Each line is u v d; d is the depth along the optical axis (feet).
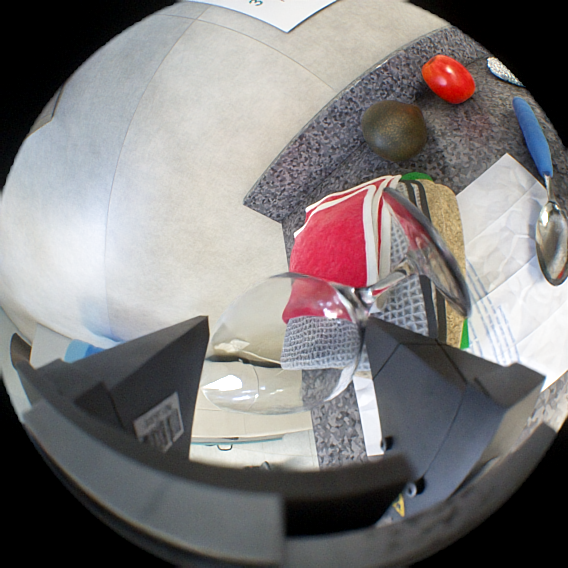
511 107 0.214
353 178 0.817
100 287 1.426
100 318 1.839
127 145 0.658
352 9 0.247
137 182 0.843
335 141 0.812
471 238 0.402
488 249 0.359
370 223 0.516
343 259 0.558
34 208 0.573
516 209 0.291
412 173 0.571
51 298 1.363
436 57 0.283
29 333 2.044
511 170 0.291
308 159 0.881
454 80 0.304
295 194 1.035
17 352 1.136
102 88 0.330
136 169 0.783
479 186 0.387
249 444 5.411
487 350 0.312
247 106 0.682
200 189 0.985
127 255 1.227
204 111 0.657
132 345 0.191
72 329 2.002
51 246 0.895
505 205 0.320
